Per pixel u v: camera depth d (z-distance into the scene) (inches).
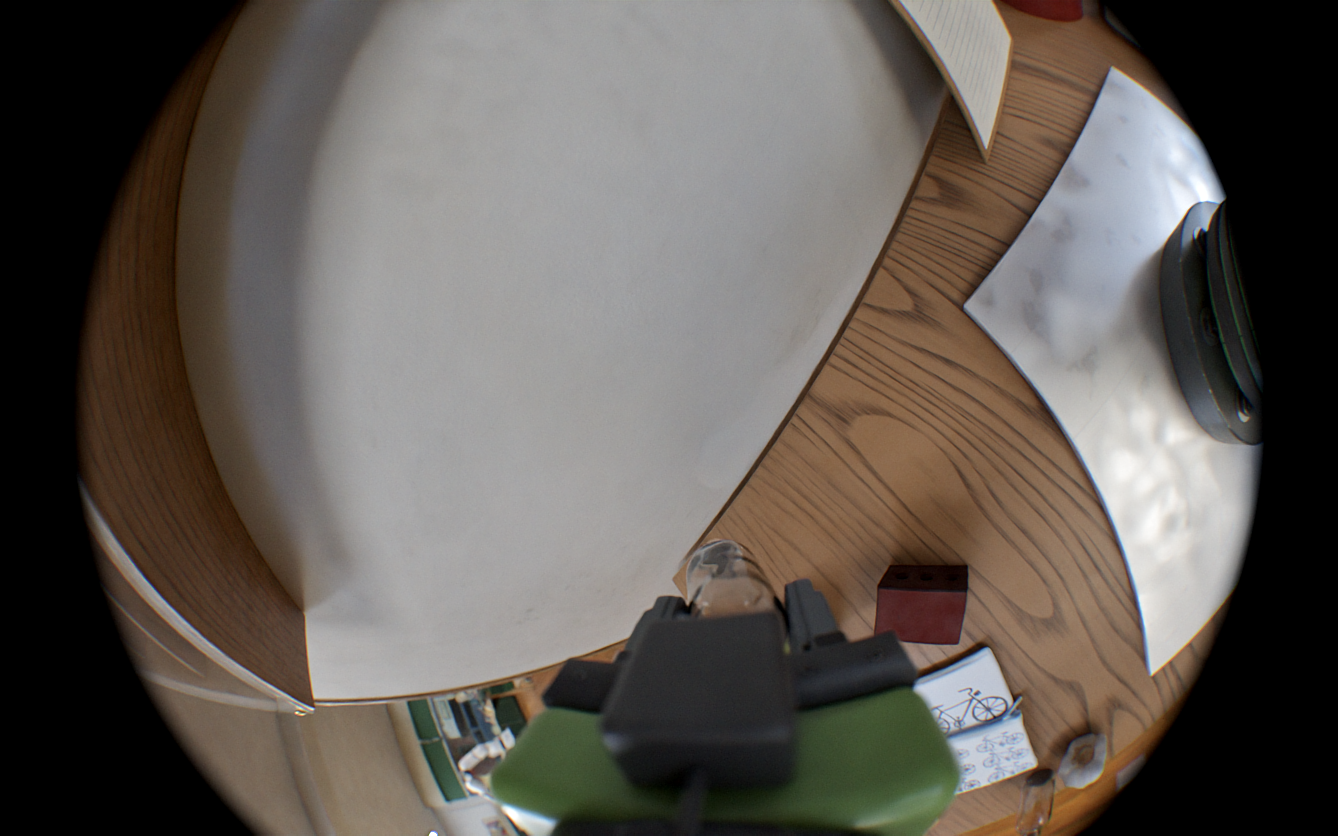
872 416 10.73
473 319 5.28
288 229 2.36
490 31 2.34
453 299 4.85
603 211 5.39
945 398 8.73
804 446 12.76
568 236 5.36
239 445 2.98
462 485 7.20
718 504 16.25
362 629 7.66
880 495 10.29
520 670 18.61
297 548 4.79
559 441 8.17
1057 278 5.02
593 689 2.66
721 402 10.99
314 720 32.89
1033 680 4.13
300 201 2.28
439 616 9.74
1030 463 6.31
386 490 5.94
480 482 7.47
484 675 16.18
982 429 7.70
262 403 3.18
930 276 8.95
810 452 12.55
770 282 8.83
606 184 5.09
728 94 4.82
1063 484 5.29
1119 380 3.52
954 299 8.36
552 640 17.13
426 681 12.89
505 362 6.15
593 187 5.01
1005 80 4.12
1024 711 3.78
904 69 5.67
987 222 6.99
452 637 11.16
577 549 11.77
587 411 8.11
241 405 2.83
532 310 5.85
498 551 9.38
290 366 3.39
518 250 5.02
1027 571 5.76
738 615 2.53
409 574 7.71
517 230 4.80
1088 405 4.48
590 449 8.96
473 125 3.31
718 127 5.26
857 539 10.74
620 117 4.36
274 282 2.58
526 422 7.27
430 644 10.61
